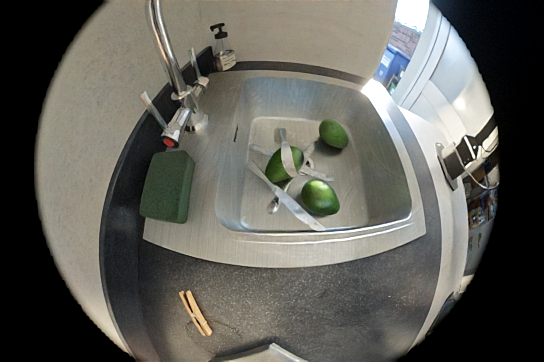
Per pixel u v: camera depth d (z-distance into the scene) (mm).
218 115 246
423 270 100
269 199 322
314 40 296
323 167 361
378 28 189
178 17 147
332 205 259
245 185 338
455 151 169
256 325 100
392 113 281
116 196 111
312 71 345
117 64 80
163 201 139
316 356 59
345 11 182
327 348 67
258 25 267
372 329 69
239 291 124
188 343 65
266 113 428
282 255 145
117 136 122
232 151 249
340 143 354
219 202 189
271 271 137
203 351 61
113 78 85
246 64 360
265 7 213
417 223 146
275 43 320
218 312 106
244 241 152
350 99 346
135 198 147
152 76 163
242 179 337
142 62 127
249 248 149
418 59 534
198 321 91
